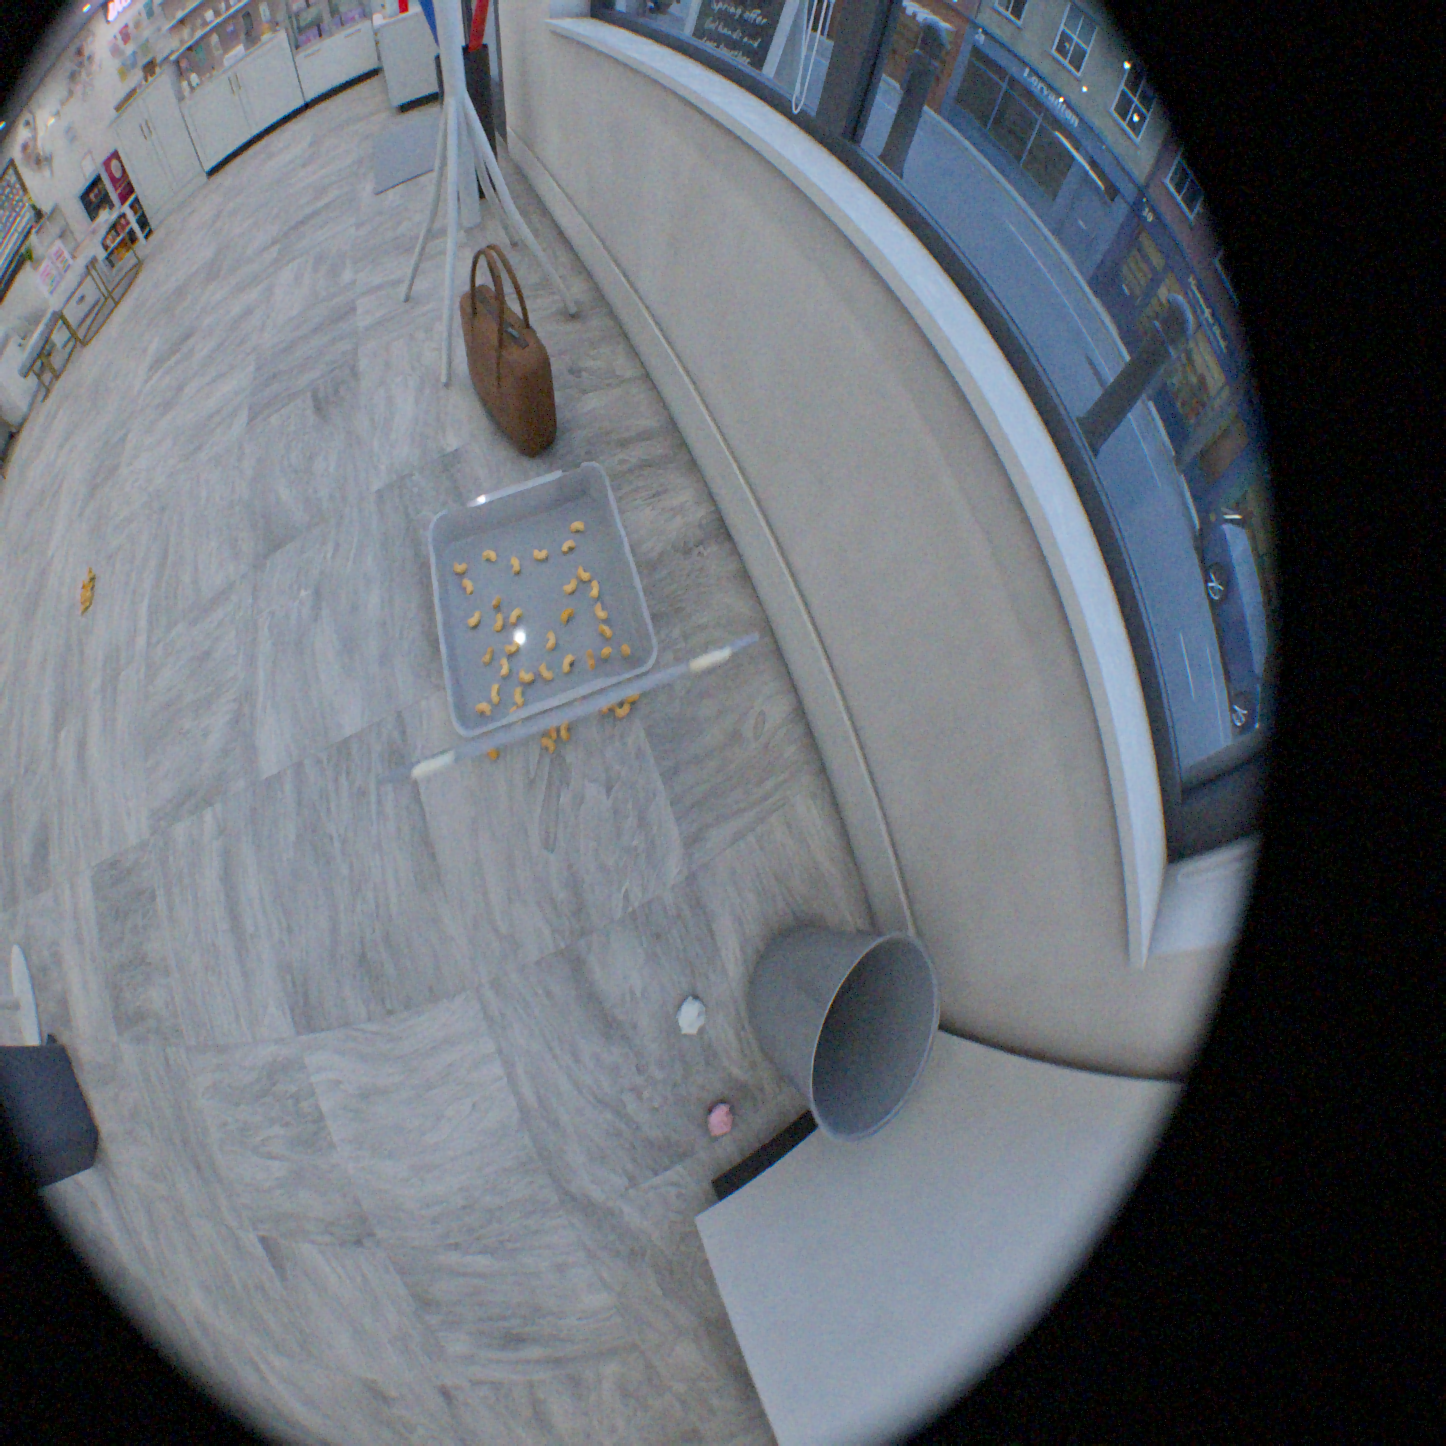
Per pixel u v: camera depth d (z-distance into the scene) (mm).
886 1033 421
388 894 639
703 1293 378
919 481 391
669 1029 583
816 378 509
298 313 1117
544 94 948
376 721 730
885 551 477
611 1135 519
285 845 647
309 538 844
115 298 1591
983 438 287
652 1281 399
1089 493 222
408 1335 302
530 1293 387
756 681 767
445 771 709
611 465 904
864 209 349
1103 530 211
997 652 323
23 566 830
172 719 699
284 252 1285
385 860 656
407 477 891
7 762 539
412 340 1034
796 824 687
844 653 614
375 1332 287
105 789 618
